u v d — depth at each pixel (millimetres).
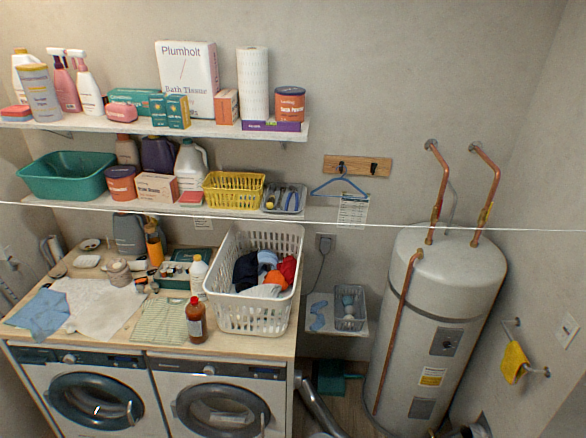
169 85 1474
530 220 1484
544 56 1437
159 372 1603
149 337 1505
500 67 1469
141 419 1827
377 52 1473
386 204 1841
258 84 1449
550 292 1334
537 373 1323
